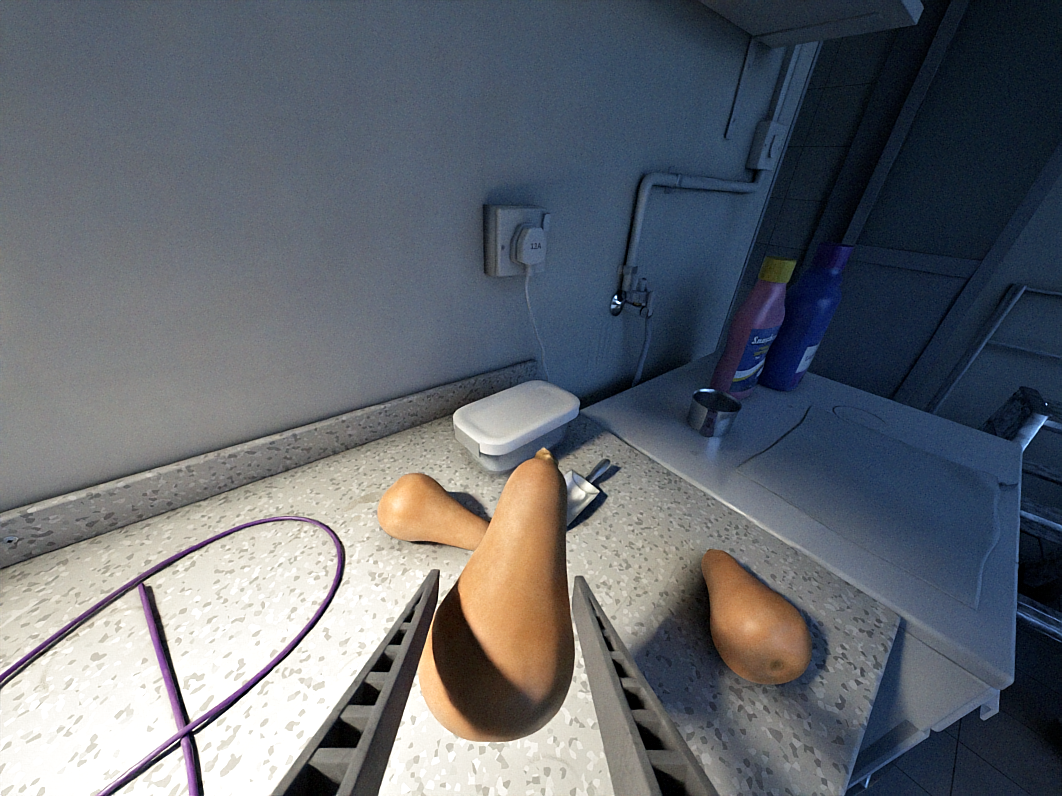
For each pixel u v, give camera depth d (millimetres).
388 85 370
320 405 462
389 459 488
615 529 414
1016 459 639
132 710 254
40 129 258
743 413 710
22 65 244
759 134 810
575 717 267
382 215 416
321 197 374
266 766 235
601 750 252
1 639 285
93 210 287
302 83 331
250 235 352
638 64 547
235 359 386
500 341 605
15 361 295
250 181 336
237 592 327
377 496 432
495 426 457
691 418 652
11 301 281
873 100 1425
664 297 867
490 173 474
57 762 231
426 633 144
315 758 81
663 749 96
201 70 292
